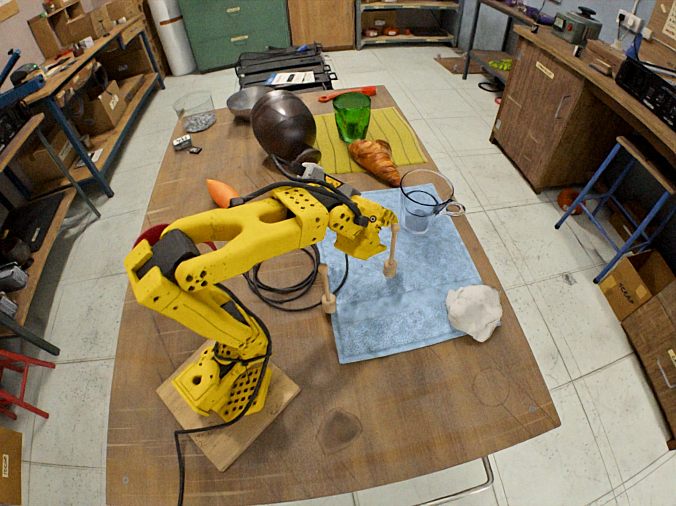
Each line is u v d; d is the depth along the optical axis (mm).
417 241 526
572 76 1210
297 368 414
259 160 678
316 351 427
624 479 861
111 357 1255
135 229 1721
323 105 814
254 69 1864
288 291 484
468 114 2332
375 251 402
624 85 963
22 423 1025
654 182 1437
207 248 538
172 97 2780
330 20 2885
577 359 1186
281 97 582
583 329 1265
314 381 403
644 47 1205
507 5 1898
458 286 473
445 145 2073
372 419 372
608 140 1480
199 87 2856
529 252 1531
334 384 400
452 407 375
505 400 374
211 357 353
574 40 1278
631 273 1164
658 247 1485
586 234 1592
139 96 2431
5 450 855
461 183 1842
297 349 429
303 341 436
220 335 261
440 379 397
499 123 1922
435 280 481
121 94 2207
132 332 445
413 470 333
